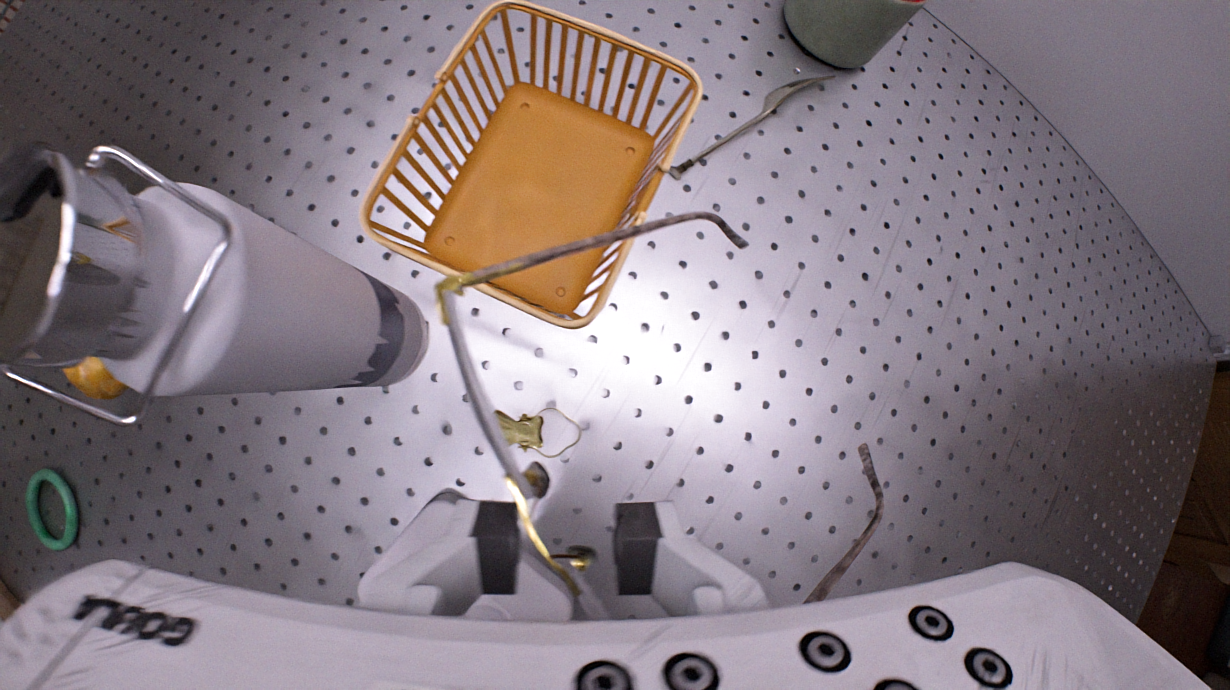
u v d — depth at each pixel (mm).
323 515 298
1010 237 345
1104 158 338
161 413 292
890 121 342
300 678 50
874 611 65
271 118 310
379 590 78
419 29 321
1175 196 299
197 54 308
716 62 334
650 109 290
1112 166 337
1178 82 223
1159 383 356
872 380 328
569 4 329
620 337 317
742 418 320
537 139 318
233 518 293
